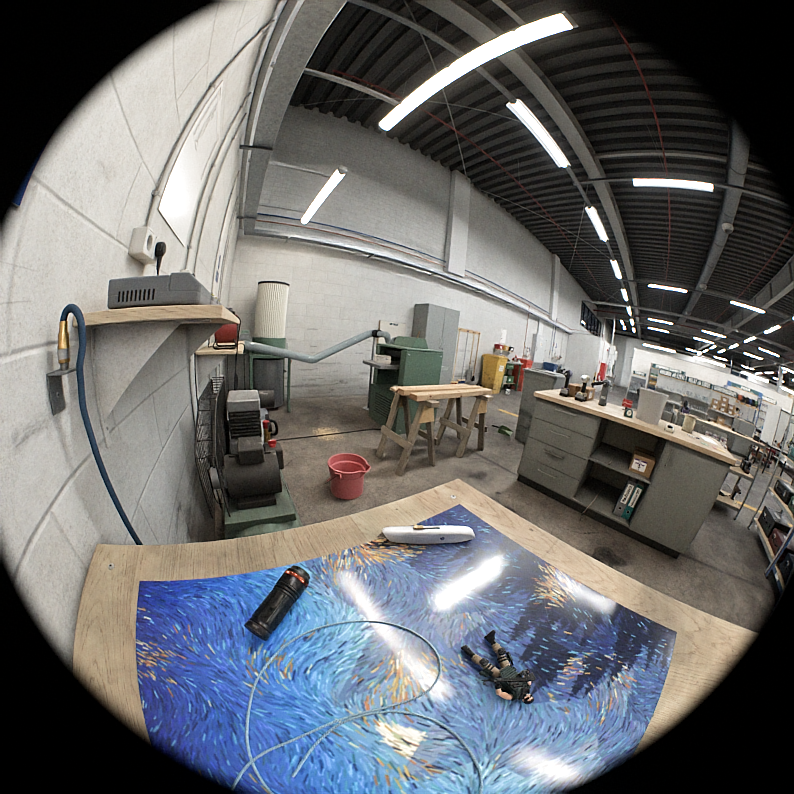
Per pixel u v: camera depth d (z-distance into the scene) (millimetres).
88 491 160
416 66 1500
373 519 394
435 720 83
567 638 154
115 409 300
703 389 3492
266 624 154
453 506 449
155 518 405
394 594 248
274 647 143
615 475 1775
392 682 129
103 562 112
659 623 105
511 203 5388
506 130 2702
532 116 1446
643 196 2594
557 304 8708
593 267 7808
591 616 173
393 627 199
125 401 350
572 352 10447
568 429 1721
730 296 2979
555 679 104
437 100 2219
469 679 130
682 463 903
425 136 3318
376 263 4223
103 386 239
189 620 128
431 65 1410
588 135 1915
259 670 110
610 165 2346
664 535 911
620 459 1525
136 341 273
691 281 4425
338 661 146
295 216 3161
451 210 4704
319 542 321
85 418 152
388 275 4429
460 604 234
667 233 3186
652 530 1009
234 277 2946
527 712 74
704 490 710
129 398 373
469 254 5462
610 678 72
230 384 3325
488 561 308
